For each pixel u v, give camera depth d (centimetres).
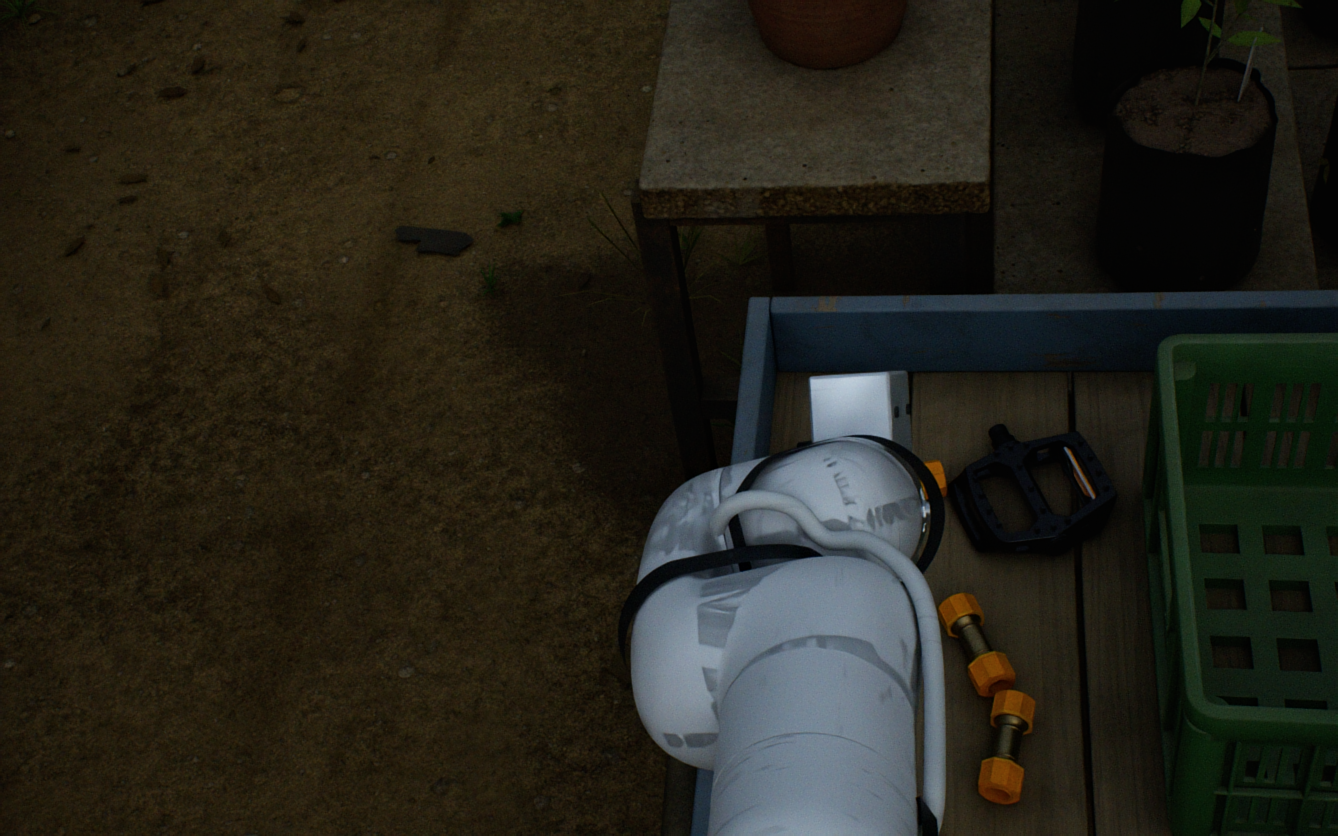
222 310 276.2
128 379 269.6
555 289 269.8
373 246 281.7
